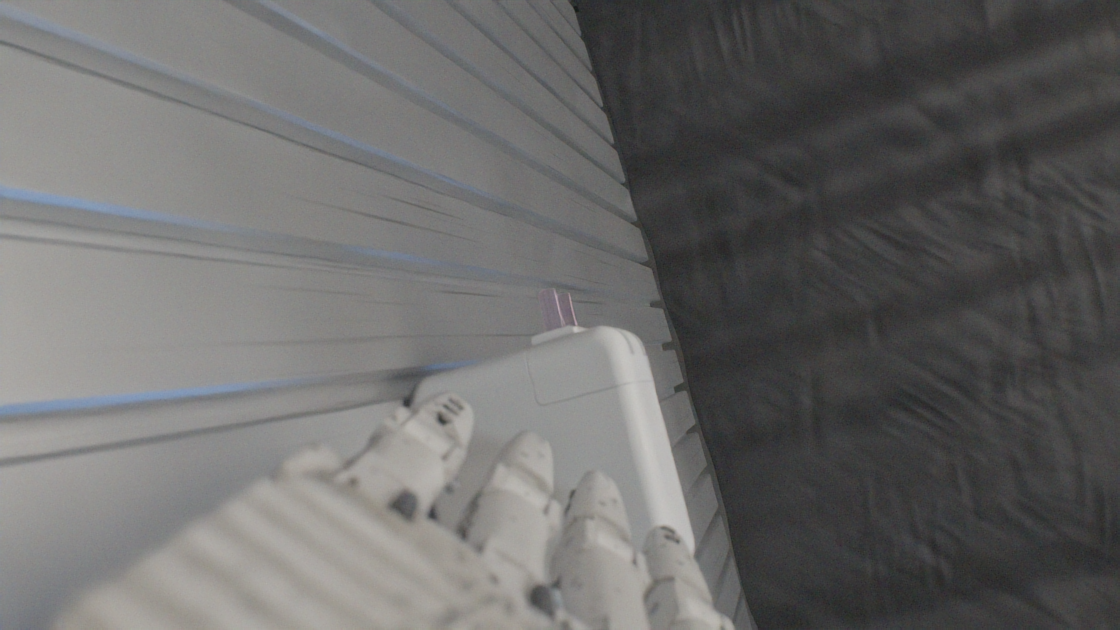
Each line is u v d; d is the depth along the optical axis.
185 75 0.173
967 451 0.603
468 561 0.066
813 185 0.659
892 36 0.628
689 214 0.696
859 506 0.629
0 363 0.110
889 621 0.629
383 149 0.260
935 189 0.610
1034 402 0.585
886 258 0.632
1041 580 0.579
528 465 0.130
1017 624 0.577
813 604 0.643
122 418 0.142
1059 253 0.578
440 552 0.062
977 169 0.598
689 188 0.681
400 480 0.086
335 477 0.074
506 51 0.459
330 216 0.216
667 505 0.191
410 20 0.321
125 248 0.143
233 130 0.185
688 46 0.690
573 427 0.200
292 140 0.228
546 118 0.489
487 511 0.102
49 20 0.136
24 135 0.125
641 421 0.194
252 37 0.203
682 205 0.691
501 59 0.432
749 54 0.676
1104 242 0.562
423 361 0.243
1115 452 0.546
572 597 0.103
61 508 0.113
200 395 0.153
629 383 0.196
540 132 0.464
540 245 0.397
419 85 0.307
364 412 0.204
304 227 0.203
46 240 0.125
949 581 0.600
